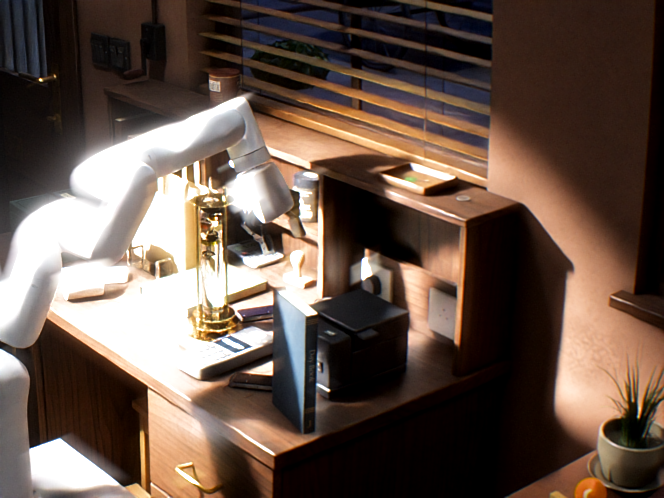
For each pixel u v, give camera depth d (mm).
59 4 3686
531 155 2252
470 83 2404
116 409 3101
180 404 2392
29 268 2279
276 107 2973
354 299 2408
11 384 2266
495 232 2285
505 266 2325
